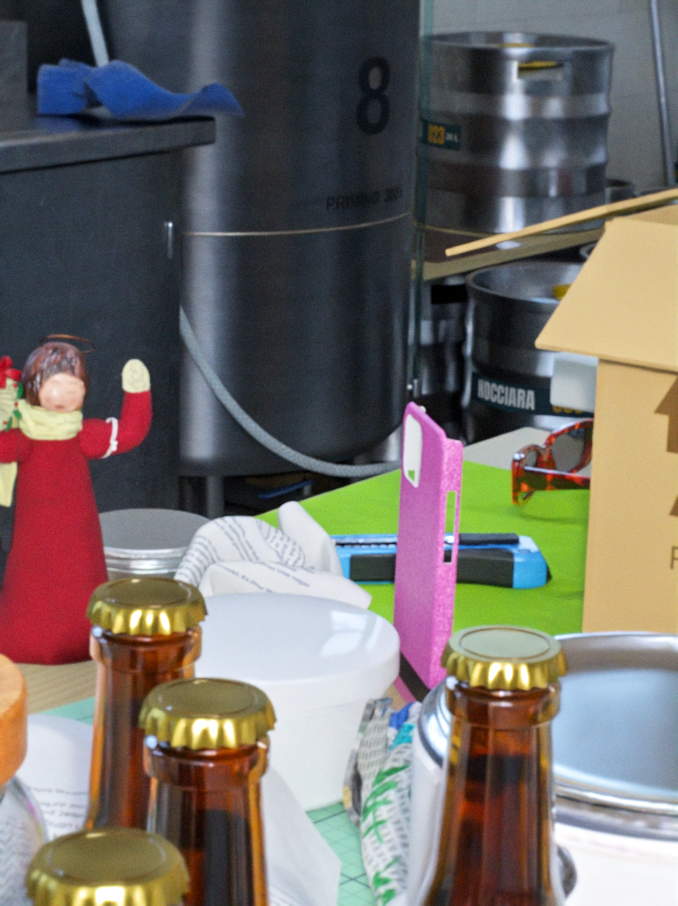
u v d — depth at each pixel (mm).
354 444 3548
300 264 3399
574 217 1129
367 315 3510
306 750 976
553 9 5072
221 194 3332
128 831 439
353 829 976
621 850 605
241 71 3290
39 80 3053
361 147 3422
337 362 3481
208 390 3408
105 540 1254
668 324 1050
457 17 4785
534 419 3983
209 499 3509
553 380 1694
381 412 3593
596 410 1144
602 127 4492
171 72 3284
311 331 3437
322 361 3462
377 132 3444
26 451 1155
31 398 1150
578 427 1542
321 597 1066
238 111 3058
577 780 633
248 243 3359
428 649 1084
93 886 416
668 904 606
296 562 1171
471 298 4057
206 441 3428
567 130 4412
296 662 976
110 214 2996
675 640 736
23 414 1151
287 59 3307
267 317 3398
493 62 4361
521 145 4395
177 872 425
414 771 670
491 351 4012
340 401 3503
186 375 3400
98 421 1173
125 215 3019
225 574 1134
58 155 2864
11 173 2841
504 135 4393
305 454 3486
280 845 891
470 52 4372
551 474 1431
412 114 3560
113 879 419
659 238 1094
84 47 3311
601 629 1168
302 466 3514
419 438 1127
